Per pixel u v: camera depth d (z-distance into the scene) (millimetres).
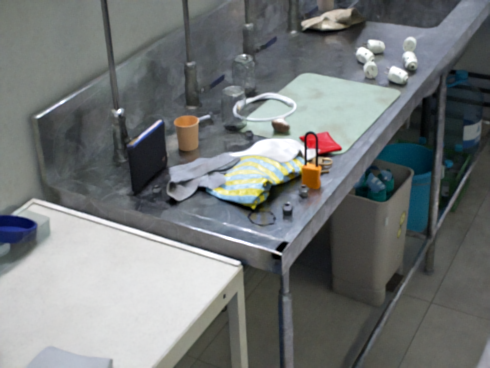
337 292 2764
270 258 1529
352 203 2557
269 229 1598
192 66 2076
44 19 1717
